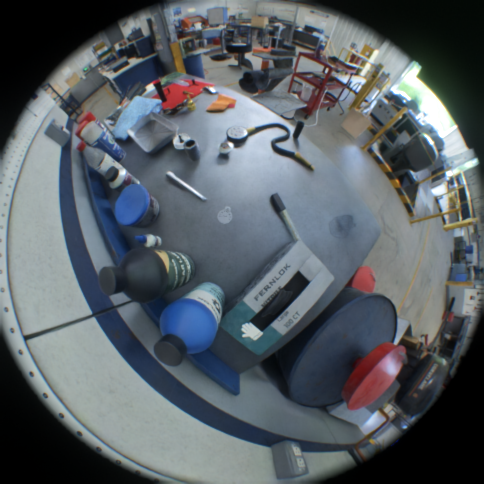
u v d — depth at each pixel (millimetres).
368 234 369
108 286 120
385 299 383
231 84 1537
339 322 378
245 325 270
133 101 342
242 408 223
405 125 1159
